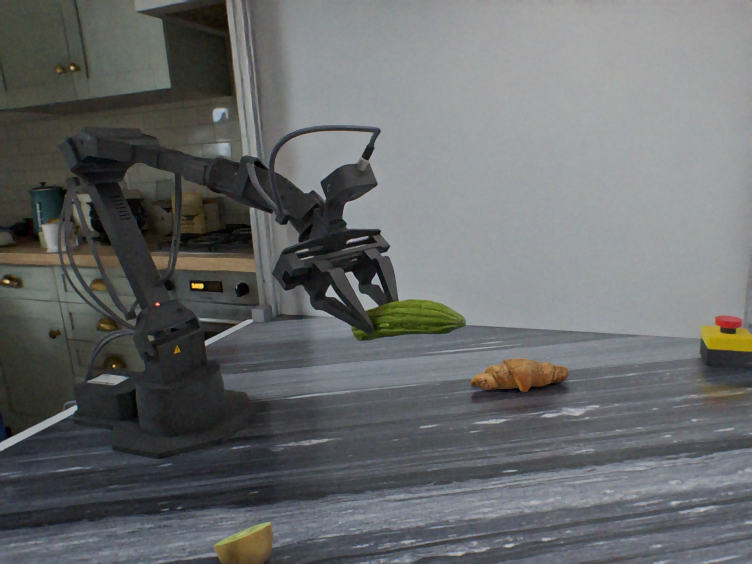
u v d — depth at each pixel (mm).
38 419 2200
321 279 574
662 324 1096
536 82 1075
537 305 1177
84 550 568
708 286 1050
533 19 1051
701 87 980
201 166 684
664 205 1045
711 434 724
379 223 1265
